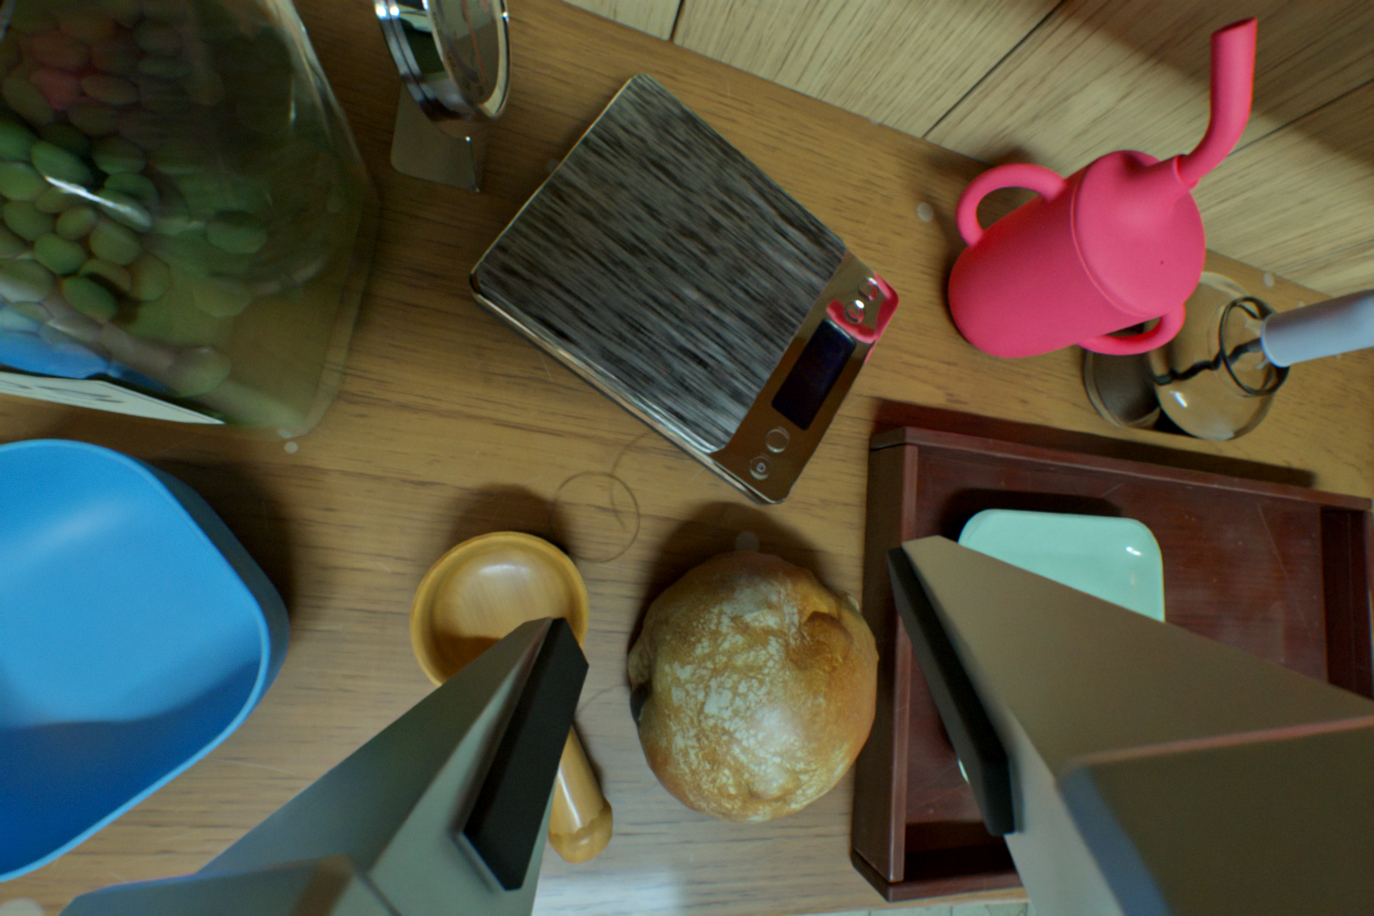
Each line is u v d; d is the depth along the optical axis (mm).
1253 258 366
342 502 209
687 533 246
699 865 235
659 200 233
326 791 50
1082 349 323
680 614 204
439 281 225
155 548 187
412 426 218
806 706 186
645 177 232
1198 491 323
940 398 291
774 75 275
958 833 264
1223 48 173
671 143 236
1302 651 345
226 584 191
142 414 153
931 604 57
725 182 242
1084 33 234
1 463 151
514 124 239
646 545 240
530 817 56
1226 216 331
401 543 213
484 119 204
